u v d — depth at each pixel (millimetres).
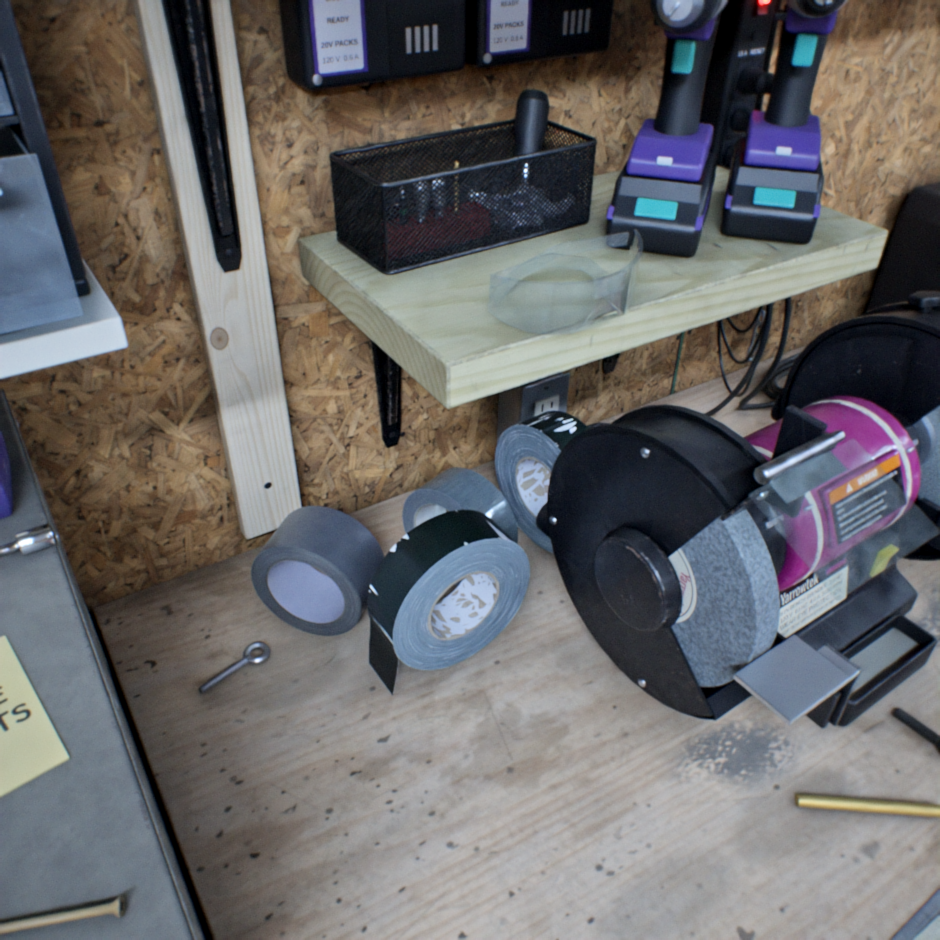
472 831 657
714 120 910
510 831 657
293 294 778
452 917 605
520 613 839
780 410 945
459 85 757
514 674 779
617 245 729
